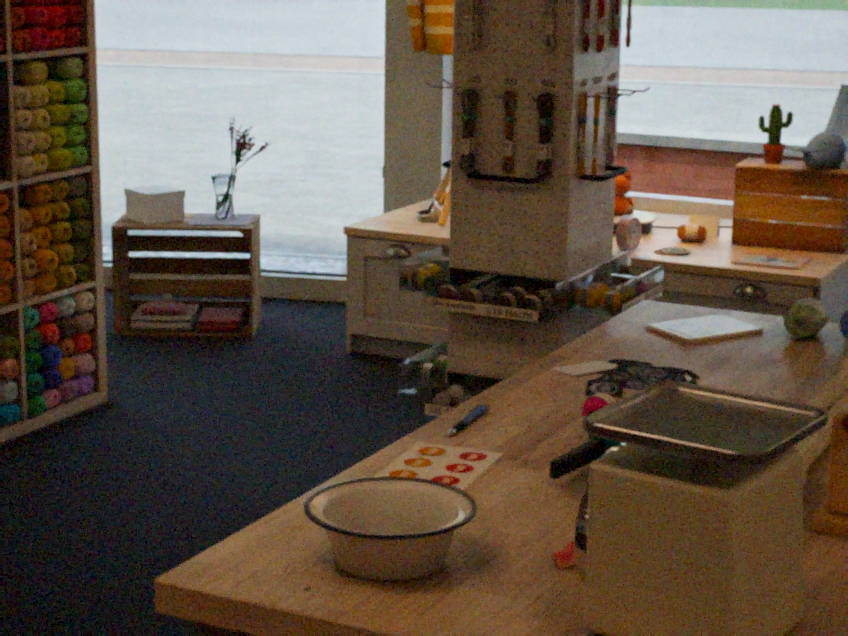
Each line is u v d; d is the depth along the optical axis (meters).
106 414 5.044
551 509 1.823
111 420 4.985
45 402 4.889
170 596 1.613
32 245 4.780
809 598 1.593
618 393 2.265
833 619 1.546
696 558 1.416
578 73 3.227
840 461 1.753
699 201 5.955
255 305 6.030
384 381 5.442
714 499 1.395
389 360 5.699
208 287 6.228
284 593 1.588
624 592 1.464
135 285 6.227
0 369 4.737
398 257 5.594
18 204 4.841
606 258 3.489
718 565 1.405
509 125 3.276
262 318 6.265
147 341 5.907
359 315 5.709
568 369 2.385
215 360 5.669
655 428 1.458
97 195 5.014
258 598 1.575
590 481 1.464
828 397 2.170
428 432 2.088
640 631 1.462
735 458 1.369
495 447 2.033
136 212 5.974
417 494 1.717
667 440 1.403
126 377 5.447
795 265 5.077
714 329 2.605
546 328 3.338
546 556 1.689
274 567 1.651
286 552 1.690
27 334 4.810
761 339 2.574
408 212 5.943
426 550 1.611
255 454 4.690
